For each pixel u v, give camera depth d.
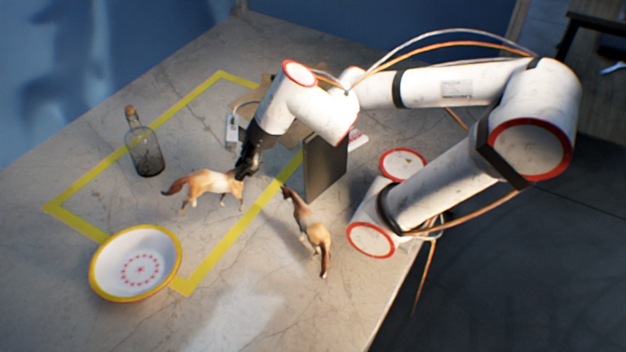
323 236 1.073
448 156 0.810
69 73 1.467
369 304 1.080
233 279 1.127
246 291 1.104
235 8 2.031
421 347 1.744
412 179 0.892
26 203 1.297
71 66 1.464
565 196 2.270
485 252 2.042
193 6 1.835
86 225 1.242
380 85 0.933
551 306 1.861
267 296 1.094
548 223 2.154
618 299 1.882
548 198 2.261
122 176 1.369
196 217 1.261
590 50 2.814
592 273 1.967
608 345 1.748
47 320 1.053
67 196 1.315
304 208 1.116
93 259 1.110
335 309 1.071
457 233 2.114
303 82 0.906
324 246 1.064
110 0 1.498
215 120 1.550
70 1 1.381
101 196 1.315
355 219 0.997
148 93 1.656
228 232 1.225
